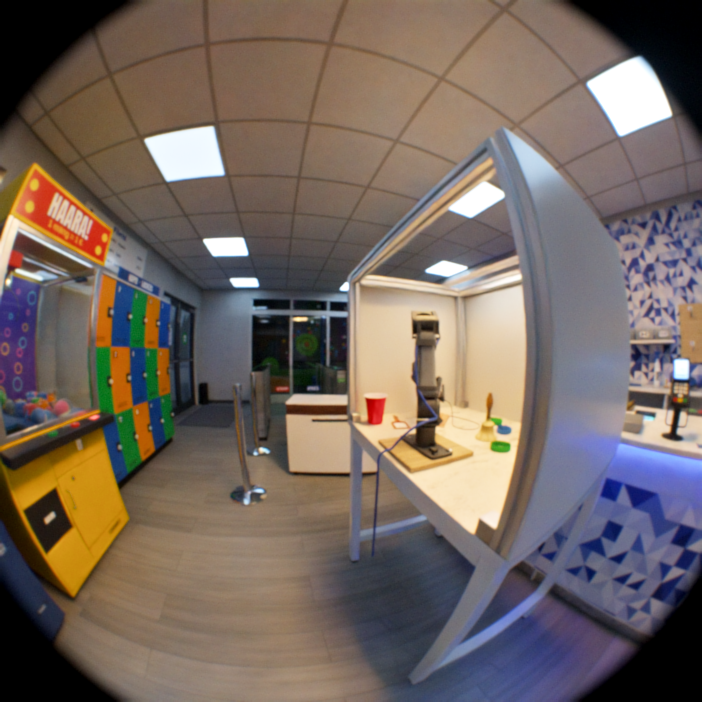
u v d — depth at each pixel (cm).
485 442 65.7
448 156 124.6
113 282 124.7
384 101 83.2
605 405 26.6
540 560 59.2
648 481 25.7
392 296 108.7
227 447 255.3
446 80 59.8
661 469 21.8
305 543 115.2
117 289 131.9
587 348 22.3
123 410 142.7
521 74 37.1
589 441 24.4
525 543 20.2
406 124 100.2
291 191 178.0
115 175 89.8
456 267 360.0
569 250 21.2
